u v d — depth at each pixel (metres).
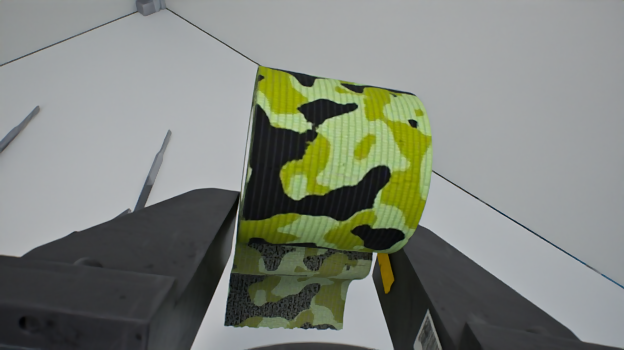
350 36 0.440
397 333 0.111
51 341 0.058
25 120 0.427
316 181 0.101
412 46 0.402
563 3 0.304
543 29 0.323
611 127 0.336
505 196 0.444
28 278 0.062
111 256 0.085
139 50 0.541
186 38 0.574
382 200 0.106
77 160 0.414
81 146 0.426
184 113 0.481
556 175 0.393
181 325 0.080
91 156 0.420
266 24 0.506
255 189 0.099
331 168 0.102
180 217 0.110
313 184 0.101
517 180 0.423
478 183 0.456
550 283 0.412
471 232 0.437
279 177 0.099
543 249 0.438
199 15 0.576
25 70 0.483
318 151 0.101
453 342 0.078
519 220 0.453
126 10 0.581
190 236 0.100
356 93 0.113
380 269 0.138
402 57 0.417
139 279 0.067
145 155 0.432
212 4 0.545
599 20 0.297
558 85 0.342
